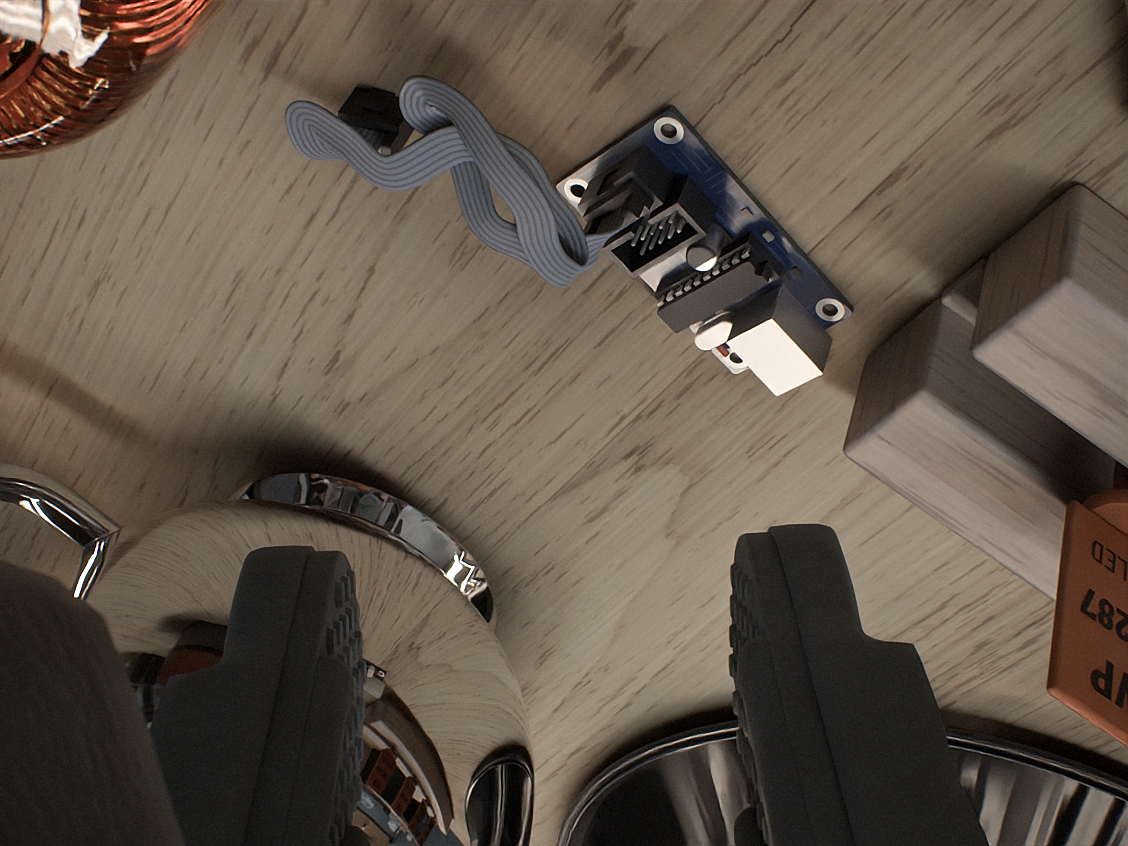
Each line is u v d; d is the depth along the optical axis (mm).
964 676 388
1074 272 268
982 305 289
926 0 271
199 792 138
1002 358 280
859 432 305
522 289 342
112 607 339
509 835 360
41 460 437
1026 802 394
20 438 432
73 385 410
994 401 302
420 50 307
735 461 360
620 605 408
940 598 372
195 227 358
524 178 272
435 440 385
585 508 386
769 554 168
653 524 383
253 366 385
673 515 379
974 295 305
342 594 169
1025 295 275
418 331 360
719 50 289
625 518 384
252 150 337
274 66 320
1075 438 309
